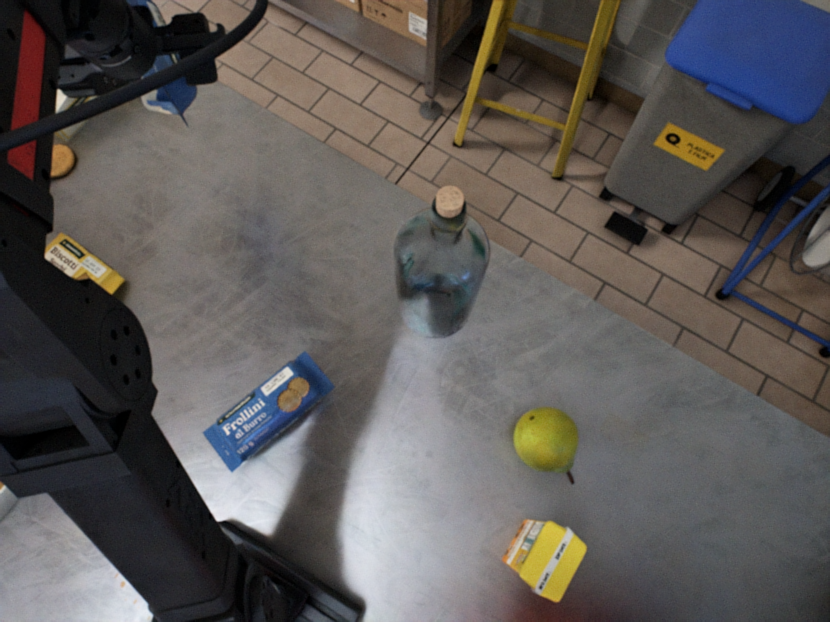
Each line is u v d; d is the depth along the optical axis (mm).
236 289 662
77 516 292
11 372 232
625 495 574
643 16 1492
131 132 743
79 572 559
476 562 555
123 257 680
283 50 1897
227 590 372
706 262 1595
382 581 551
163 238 687
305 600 516
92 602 549
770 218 1552
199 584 350
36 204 236
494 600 543
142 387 274
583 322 639
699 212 1651
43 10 274
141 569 331
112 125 748
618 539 559
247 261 674
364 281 662
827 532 558
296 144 731
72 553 565
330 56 1884
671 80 1183
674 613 536
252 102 756
